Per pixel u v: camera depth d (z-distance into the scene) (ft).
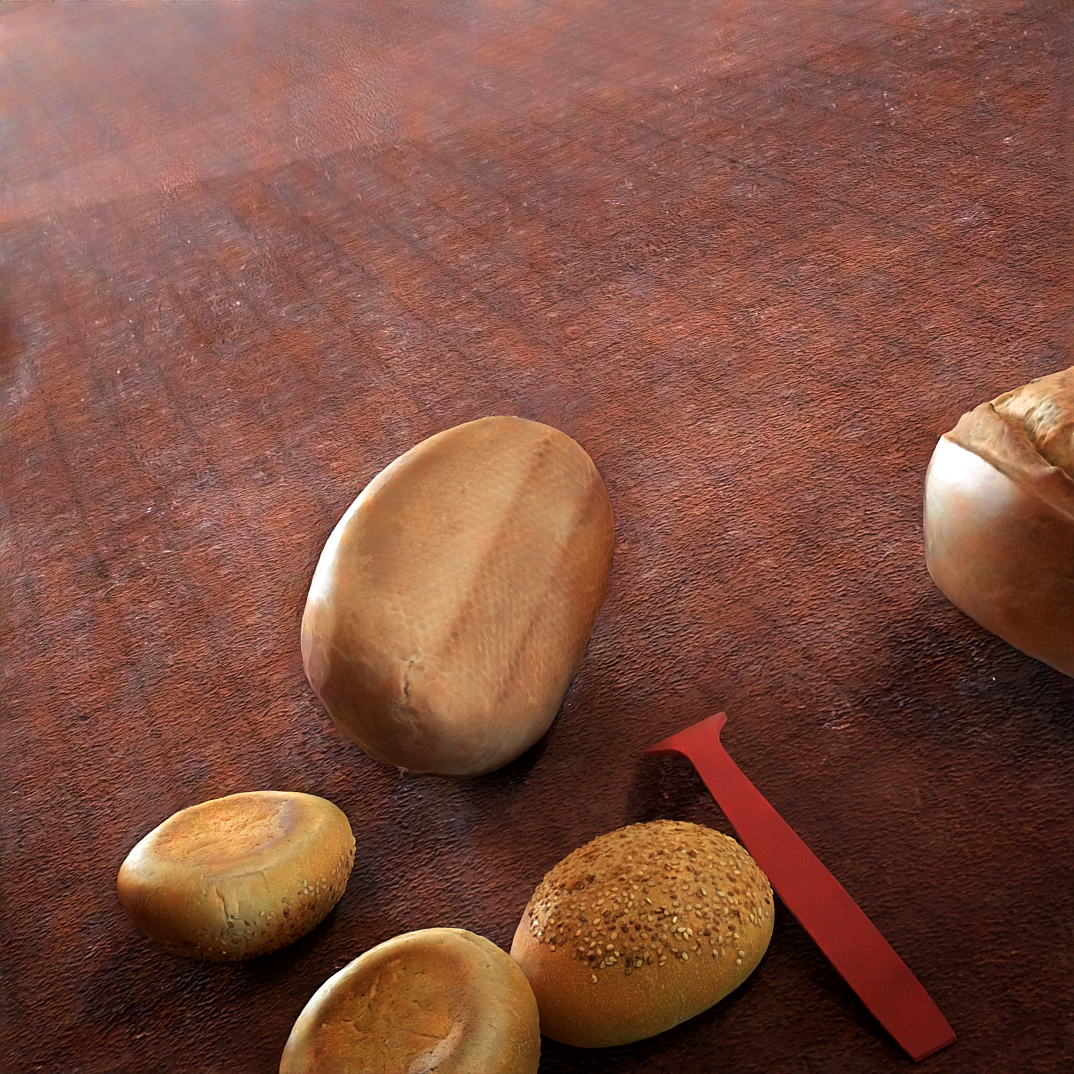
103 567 3.774
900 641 2.578
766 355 3.547
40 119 8.597
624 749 2.583
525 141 5.425
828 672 2.573
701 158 4.719
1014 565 2.265
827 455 3.118
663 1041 2.073
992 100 4.342
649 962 2.051
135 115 7.877
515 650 2.557
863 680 2.529
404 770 2.574
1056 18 4.704
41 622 3.644
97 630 3.521
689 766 2.497
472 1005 2.012
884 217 3.946
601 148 5.099
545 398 3.735
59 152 7.746
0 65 10.583
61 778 3.070
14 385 5.084
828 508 2.963
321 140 6.320
